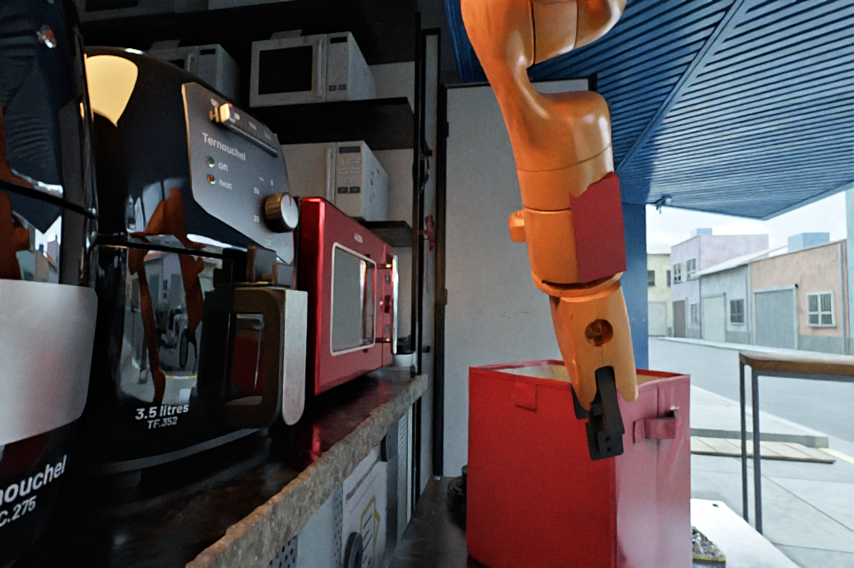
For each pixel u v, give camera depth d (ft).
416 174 6.048
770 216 11.807
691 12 5.416
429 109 7.246
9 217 0.575
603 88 7.423
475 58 7.338
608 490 1.739
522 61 0.872
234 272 1.908
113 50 1.145
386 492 2.684
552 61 6.962
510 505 2.138
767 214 11.805
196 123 1.217
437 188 7.112
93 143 0.769
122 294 1.046
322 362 2.094
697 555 2.383
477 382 2.362
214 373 1.239
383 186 6.792
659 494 2.002
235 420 1.266
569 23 0.827
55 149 0.649
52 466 0.671
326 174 5.640
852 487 10.725
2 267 0.566
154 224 1.097
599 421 1.168
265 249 1.331
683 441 2.192
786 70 6.074
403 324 7.121
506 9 0.810
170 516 0.958
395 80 7.377
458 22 6.424
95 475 1.111
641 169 10.515
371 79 6.934
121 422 1.057
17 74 0.596
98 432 1.039
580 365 1.093
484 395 2.314
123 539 0.858
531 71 7.357
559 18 0.818
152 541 0.852
